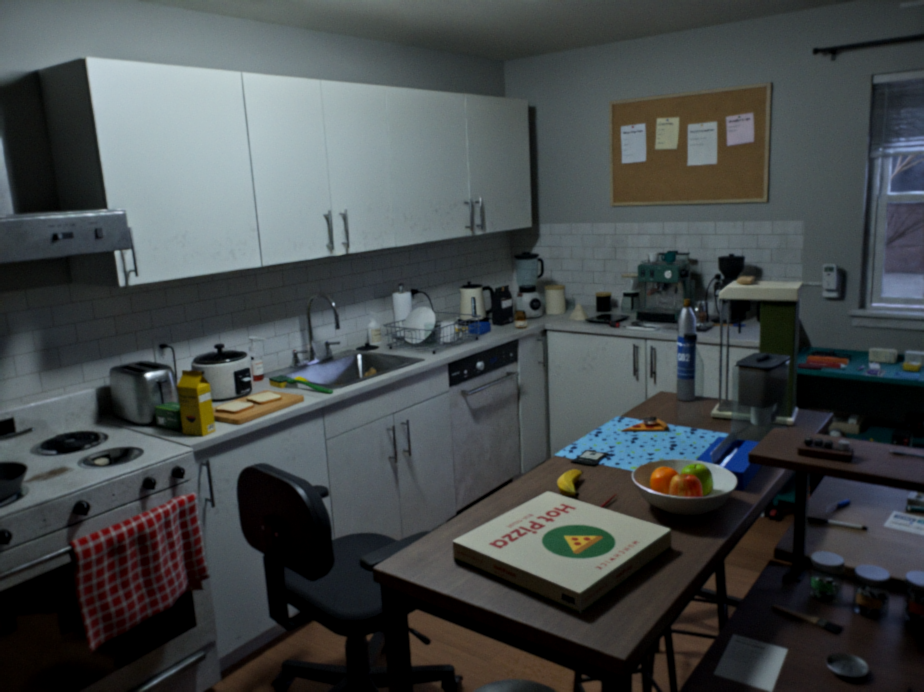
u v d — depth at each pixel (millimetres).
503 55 4579
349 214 3384
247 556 2744
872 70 3591
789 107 3838
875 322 3780
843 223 3791
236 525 2693
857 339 3855
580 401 4205
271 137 3013
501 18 3527
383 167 3531
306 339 3679
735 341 3595
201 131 2765
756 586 1751
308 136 3162
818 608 1653
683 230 4291
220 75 2808
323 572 2086
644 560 1544
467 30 3763
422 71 4182
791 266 3979
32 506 2088
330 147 3262
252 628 2790
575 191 4654
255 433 2725
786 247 3976
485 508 1864
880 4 3522
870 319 3791
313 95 3164
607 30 3963
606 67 4380
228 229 2890
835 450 1590
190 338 3174
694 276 4304
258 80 2942
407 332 3809
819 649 1514
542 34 3975
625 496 1891
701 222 4221
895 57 3526
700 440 2249
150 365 2842
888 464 1546
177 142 2693
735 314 3992
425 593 1519
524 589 1487
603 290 4669
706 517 1754
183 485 2451
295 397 2912
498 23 3635
